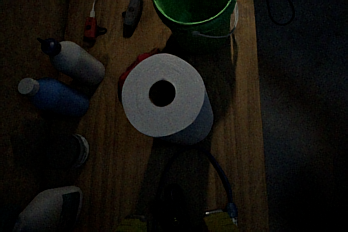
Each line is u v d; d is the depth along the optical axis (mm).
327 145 1429
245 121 679
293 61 1578
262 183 634
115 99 740
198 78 434
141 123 425
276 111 1511
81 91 736
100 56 783
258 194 629
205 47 691
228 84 711
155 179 668
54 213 567
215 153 666
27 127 670
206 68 731
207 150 671
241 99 695
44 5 749
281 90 1540
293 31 1629
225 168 654
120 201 664
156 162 679
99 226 654
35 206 543
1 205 586
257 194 629
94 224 657
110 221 654
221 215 220
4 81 605
